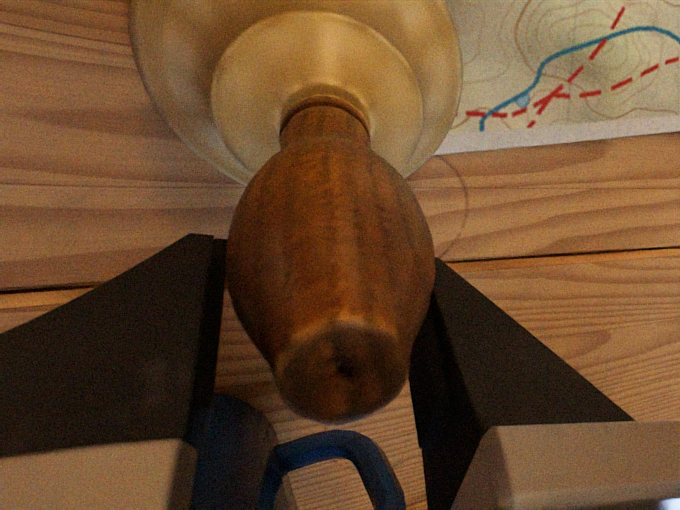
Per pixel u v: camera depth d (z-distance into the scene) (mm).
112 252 218
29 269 211
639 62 289
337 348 69
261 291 75
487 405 88
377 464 253
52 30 188
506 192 287
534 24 255
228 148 152
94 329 77
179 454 63
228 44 146
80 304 80
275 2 155
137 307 82
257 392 268
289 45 146
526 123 273
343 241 77
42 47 189
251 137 150
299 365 68
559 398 95
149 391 72
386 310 73
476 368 94
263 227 80
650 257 355
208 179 222
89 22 190
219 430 239
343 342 69
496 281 307
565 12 259
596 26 269
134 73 199
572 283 333
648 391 411
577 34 267
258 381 266
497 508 74
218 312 90
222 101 146
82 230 211
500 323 106
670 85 304
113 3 191
